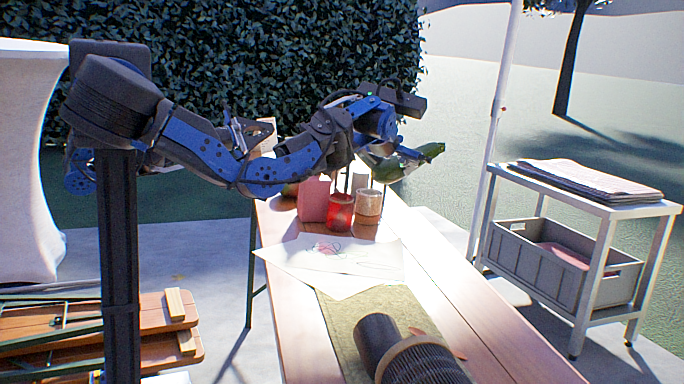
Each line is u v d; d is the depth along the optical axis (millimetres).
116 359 923
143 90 632
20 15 4304
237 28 5303
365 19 5657
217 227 3319
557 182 2301
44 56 2129
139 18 4838
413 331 923
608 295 2299
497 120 2829
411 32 5871
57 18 4487
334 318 946
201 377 1904
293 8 5304
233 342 2132
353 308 988
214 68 5313
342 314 962
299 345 860
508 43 2698
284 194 1580
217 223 3385
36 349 1631
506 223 2713
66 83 4376
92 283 2467
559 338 2414
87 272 2586
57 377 1589
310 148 736
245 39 5372
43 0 4512
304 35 5549
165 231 3176
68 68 4506
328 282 1083
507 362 872
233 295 2502
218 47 5372
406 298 1047
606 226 2052
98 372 955
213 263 2815
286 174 720
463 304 1054
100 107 620
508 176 2493
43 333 1629
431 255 1283
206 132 686
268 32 5426
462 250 3243
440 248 1333
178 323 1813
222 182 697
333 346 864
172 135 663
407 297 1051
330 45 5783
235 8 5365
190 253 2909
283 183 691
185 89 5323
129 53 752
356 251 1257
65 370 1587
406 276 1154
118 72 617
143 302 1923
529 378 836
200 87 5425
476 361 866
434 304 1042
